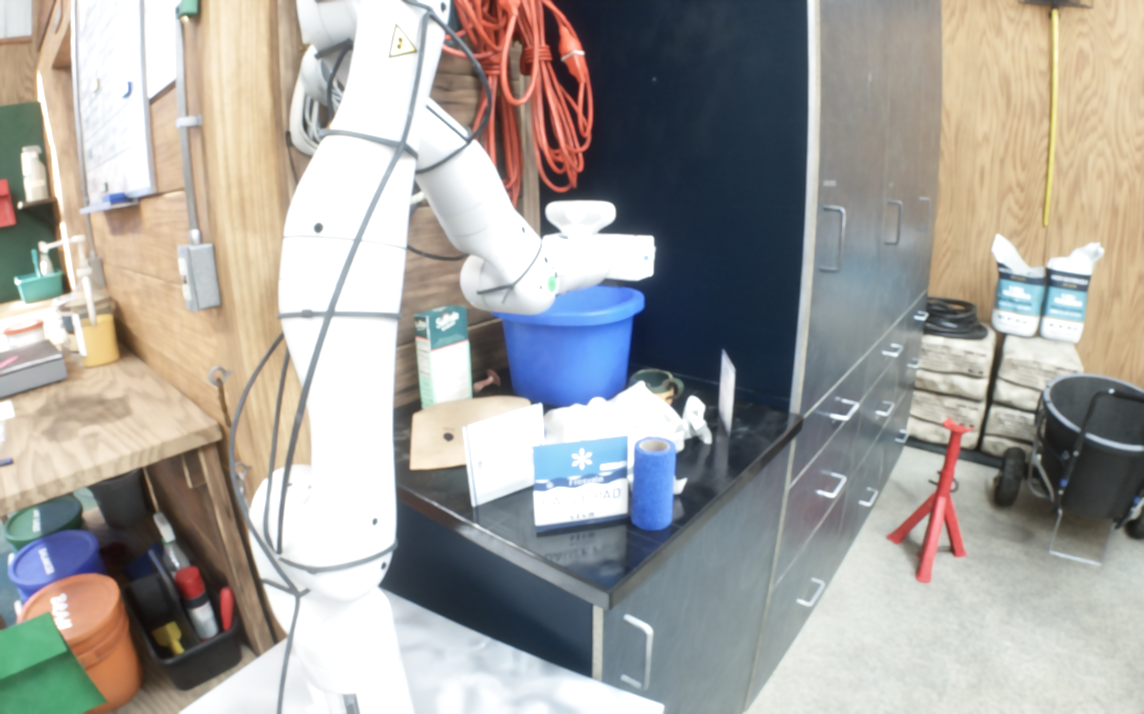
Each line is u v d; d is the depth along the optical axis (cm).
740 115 94.6
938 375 259.7
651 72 102.8
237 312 88.1
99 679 102.3
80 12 140.2
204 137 82.6
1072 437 170.3
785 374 102.1
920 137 164.7
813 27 82.2
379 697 48.3
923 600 170.7
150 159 103.8
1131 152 233.9
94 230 172.9
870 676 144.4
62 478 84.3
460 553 78.8
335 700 46.9
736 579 96.6
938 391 262.6
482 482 76.2
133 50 100.4
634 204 113.2
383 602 50.3
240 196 84.1
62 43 185.8
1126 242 248.8
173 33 83.5
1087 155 251.8
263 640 123.5
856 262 117.0
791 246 95.4
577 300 123.2
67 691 85.8
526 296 60.8
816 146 88.0
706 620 89.8
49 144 246.0
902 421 225.9
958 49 282.4
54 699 83.7
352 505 41.8
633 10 101.1
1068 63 243.3
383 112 39.2
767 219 96.9
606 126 112.3
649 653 66.4
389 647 49.0
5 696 76.5
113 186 132.3
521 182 123.6
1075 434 166.7
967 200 305.5
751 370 106.3
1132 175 237.1
